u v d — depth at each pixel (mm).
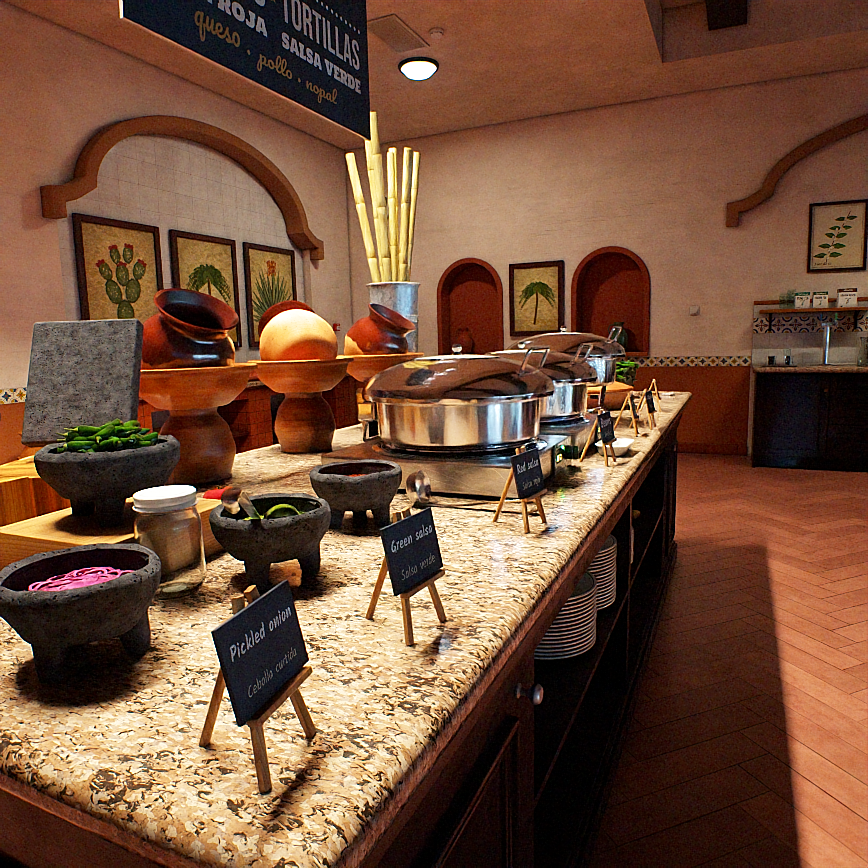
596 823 1538
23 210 4326
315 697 557
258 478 1494
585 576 1649
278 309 1885
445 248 7507
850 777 1729
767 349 6232
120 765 467
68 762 471
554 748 1217
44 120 4420
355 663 615
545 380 1334
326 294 7646
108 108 4879
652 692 2214
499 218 7182
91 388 1226
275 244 6919
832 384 5484
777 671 2313
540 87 6011
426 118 6798
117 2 4215
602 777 1645
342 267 7929
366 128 2127
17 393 4351
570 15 4633
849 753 1832
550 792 1565
